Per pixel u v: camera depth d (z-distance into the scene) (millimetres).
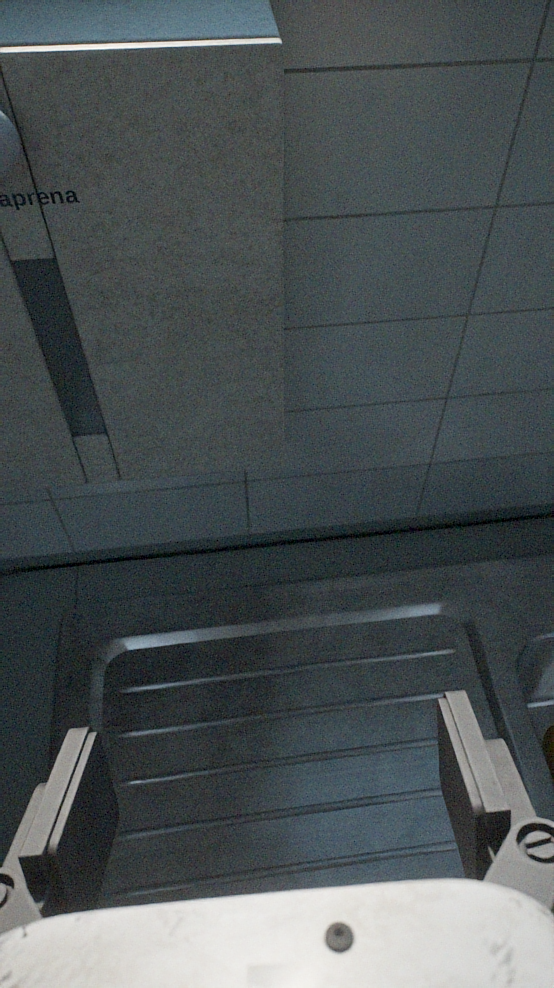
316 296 568
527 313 612
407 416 695
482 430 728
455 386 671
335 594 769
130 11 329
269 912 113
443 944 106
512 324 619
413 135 475
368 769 661
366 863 612
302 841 622
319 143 471
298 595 768
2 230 359
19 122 320
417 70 443
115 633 737
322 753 667
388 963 104
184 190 355
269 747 672
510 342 636
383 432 710
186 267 390
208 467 525
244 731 682
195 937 111
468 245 549
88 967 108
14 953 112
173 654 730
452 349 633
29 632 740
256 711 694
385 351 624
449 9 419
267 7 335
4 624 745
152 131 331
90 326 412
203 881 599
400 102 457
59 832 150
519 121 477
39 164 336
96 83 312
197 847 618
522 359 655
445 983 101
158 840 621
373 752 669
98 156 336
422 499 811
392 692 708
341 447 719
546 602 766
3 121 294
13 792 641
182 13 329
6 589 771
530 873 131
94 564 828
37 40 307
